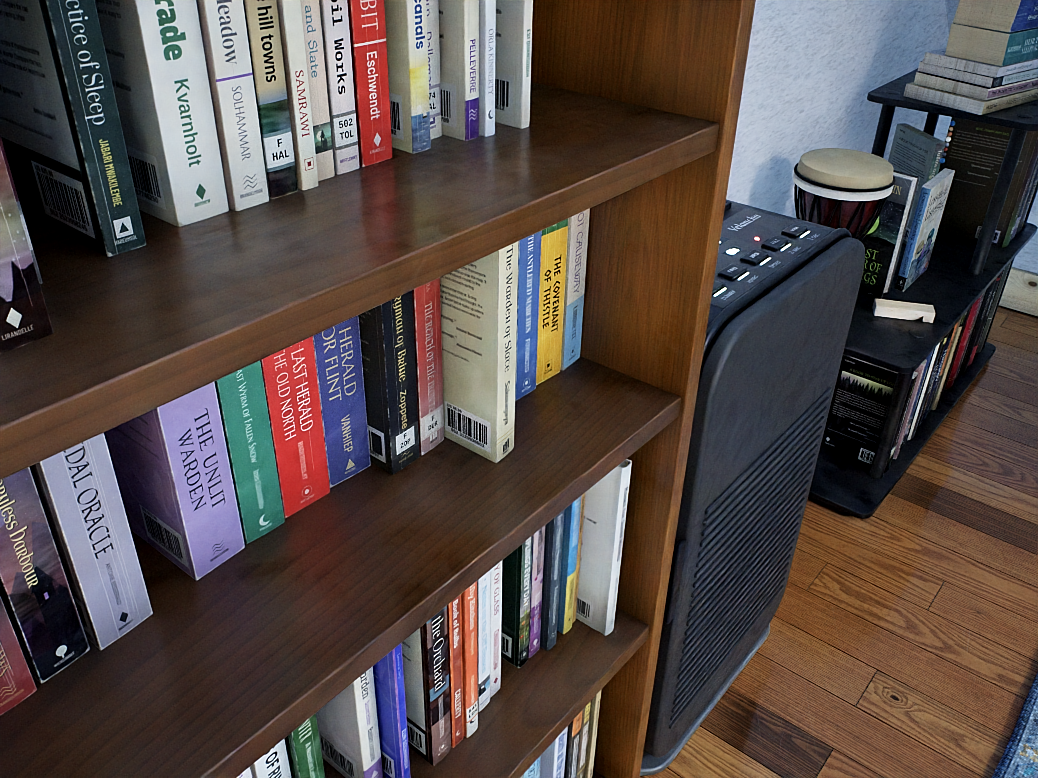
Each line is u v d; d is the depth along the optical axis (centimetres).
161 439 48.2
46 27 35.2
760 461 98.2
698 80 60.1
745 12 56.8
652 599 83.9
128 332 34.2
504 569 76.1
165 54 39.5
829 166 136.8
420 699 69.1
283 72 44.3
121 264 39.3
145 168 42.8
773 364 90.9
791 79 146.4
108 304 36.1
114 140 38.2
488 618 72.1
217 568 54.4
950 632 135.1
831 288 97.1
